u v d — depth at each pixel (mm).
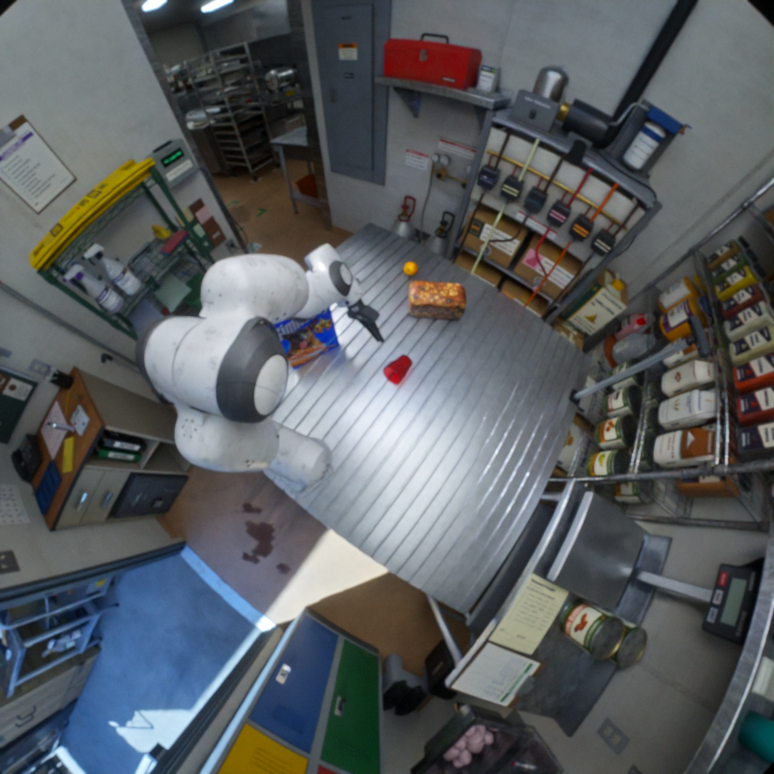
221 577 1353
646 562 625
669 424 625
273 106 2104
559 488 1407
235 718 453
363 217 1938
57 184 398
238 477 1587
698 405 509
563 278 989
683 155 413
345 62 767
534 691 507
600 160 547
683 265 732
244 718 416
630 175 548
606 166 532
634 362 963
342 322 1038
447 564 763
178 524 1446
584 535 628
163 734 757
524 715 559
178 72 1546
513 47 464
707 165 368
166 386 228
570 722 392
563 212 703
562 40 353
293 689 642
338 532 794
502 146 646
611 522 636
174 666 1048
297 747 396
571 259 966
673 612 412
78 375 832
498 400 949
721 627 208
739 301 402
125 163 550
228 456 292
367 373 970
